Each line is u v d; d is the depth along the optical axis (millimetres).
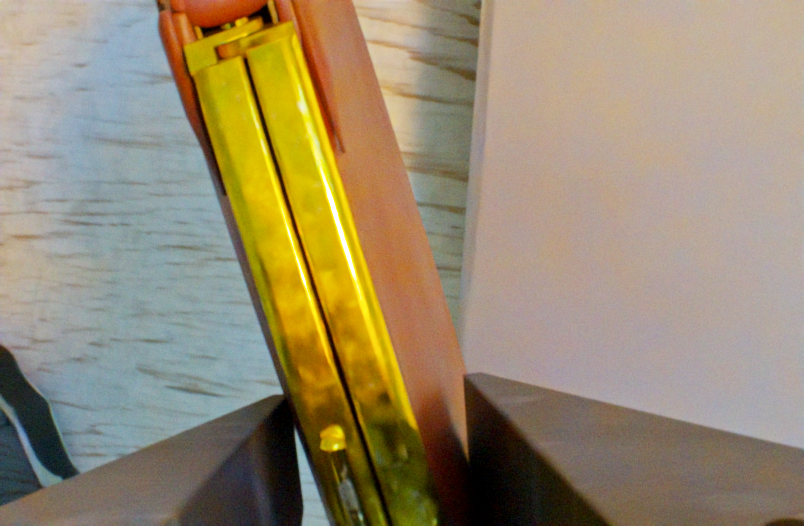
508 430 82
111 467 80
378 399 79
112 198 224
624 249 170
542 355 178
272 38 79
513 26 167
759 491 59
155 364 231
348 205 80
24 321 239
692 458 67
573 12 163
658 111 163
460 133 199
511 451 82
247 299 220
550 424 80
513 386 94
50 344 238
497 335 179
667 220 167
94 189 225
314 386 79
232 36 79
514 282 176
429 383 95
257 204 78
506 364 180
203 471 77
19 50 223
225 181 78
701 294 168
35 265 234
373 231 88
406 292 94
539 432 78
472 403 98
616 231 169
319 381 79
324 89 81
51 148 226
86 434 241
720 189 163
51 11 219
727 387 170
